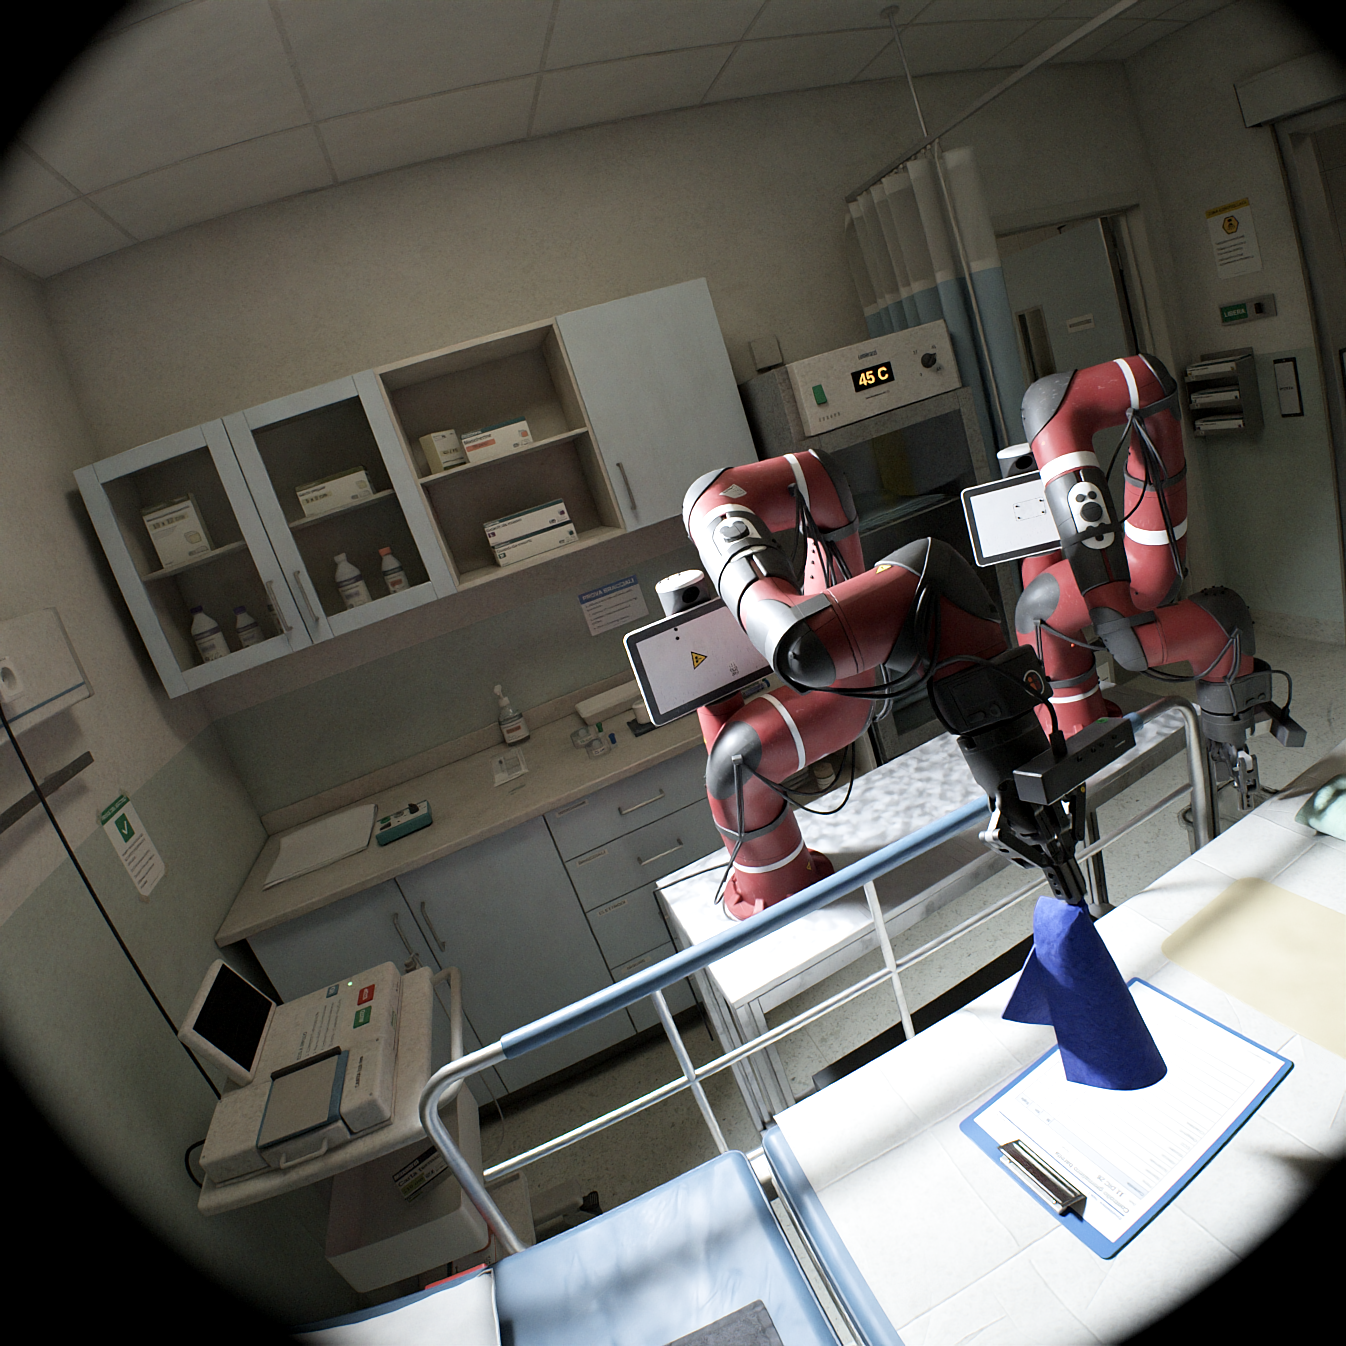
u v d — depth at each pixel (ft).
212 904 5.601
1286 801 3.637
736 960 3.869
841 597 2.169
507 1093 6.414
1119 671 11.207
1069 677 4.782
